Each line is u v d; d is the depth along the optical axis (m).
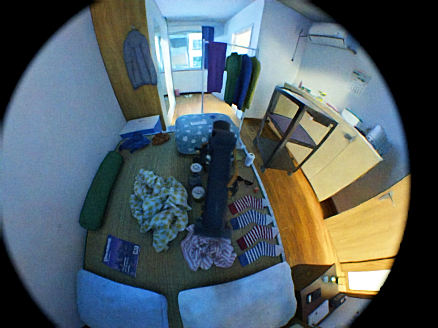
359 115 0.476
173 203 0.583
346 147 0.666
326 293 0.259
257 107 2.052
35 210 0.206
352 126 0.519
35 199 0.217
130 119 1.325
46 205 0.289
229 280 0.452
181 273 0.474
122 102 1.078
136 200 0.643
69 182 0.500
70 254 0.371
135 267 0.462
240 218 0.643
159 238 0.498
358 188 0.668
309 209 1.151
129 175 0.816
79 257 0.436
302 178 1.446
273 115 1.193
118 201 0.688
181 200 0.614
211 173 0.247
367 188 0.525
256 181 0.803
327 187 1.012
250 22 0.726
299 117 0.680
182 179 0.803
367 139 0.414
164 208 0.616
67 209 0.454
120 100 1.045
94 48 0.365
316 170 1.196
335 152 0.838
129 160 0.908
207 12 0.868
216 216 0.228
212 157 0.255
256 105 2.010
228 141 0.259
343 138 0.682
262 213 0.665
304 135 0.995
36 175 0.233
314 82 0.974
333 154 0.873
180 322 0.304
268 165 1.289
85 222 0.448
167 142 1.035
